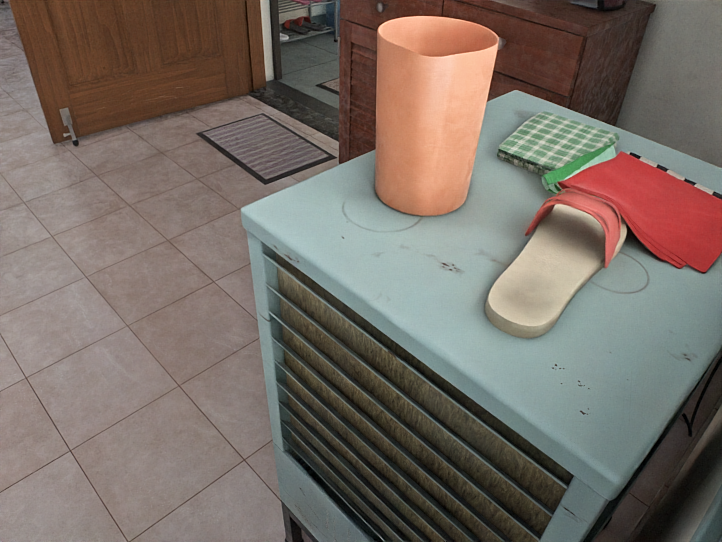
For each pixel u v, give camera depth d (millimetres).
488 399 465
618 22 1311
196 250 1972
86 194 2230
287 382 833
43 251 1940
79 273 1856
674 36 1435
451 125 571
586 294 552
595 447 417
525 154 736
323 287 588
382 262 581
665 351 496
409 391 593
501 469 532
